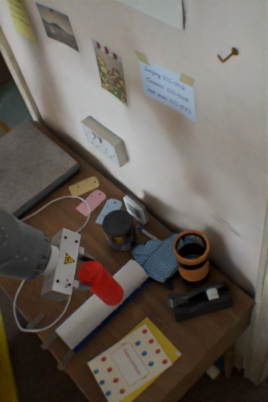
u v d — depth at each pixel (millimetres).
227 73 647
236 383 1660
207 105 743
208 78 692
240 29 568
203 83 711
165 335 1075
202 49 656
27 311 1180
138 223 1283
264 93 612
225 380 1674
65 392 1756
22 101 2903
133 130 1053
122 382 1021
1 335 1807
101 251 1250
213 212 998
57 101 1361
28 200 1350
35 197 1362
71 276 864
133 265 1143
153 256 1170
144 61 808
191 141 867
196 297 1093
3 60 2939
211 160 853
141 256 1183
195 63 693
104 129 1174
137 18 736
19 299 1206
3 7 1196
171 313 1106
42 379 1803
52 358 1849
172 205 1170
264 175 743
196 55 677
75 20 916
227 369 1563
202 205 1020
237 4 544
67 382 1778
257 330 1228
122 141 1142
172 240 1209
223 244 1070
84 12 864
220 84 678
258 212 839
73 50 1015
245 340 1434
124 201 1339
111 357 1061
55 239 915
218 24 594
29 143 1499
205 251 1018
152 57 779
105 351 1072
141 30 750
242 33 570
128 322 1112
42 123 1637
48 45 1122
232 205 904
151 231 1259
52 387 1776
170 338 1069
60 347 1105
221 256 1130
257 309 1108
